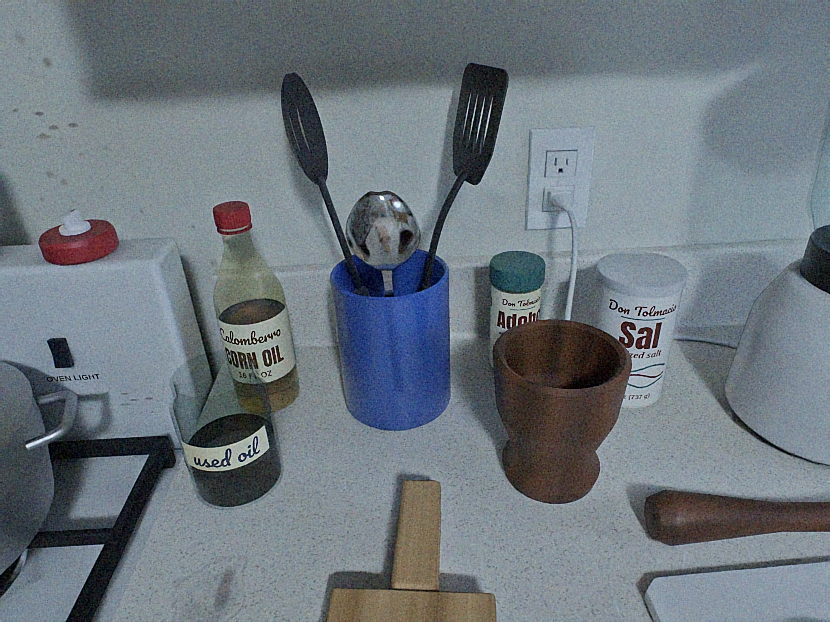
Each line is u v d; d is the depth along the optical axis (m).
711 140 0.641
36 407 0.500
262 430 0.487
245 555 0.467
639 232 0.692
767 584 0.414
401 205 0.425
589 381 0.513
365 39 0.579
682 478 0.517
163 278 0.553
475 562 0.453
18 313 0.558
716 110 0.625
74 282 0.544
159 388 0.607
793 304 0.504
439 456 0.553
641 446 0.553
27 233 0.666
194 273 0.698
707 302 0.719
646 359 0.569
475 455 0.552
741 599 0.405
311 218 0.669
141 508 0.546
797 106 0.626
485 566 0.450
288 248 0.687
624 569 0.442
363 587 0.438
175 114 0.608
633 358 0.570
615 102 0.618
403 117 0.618
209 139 0.622
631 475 0.523
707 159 0.652
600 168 0.652
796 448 0.519
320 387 0.653
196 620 0.421
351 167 0.642
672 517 0.442
